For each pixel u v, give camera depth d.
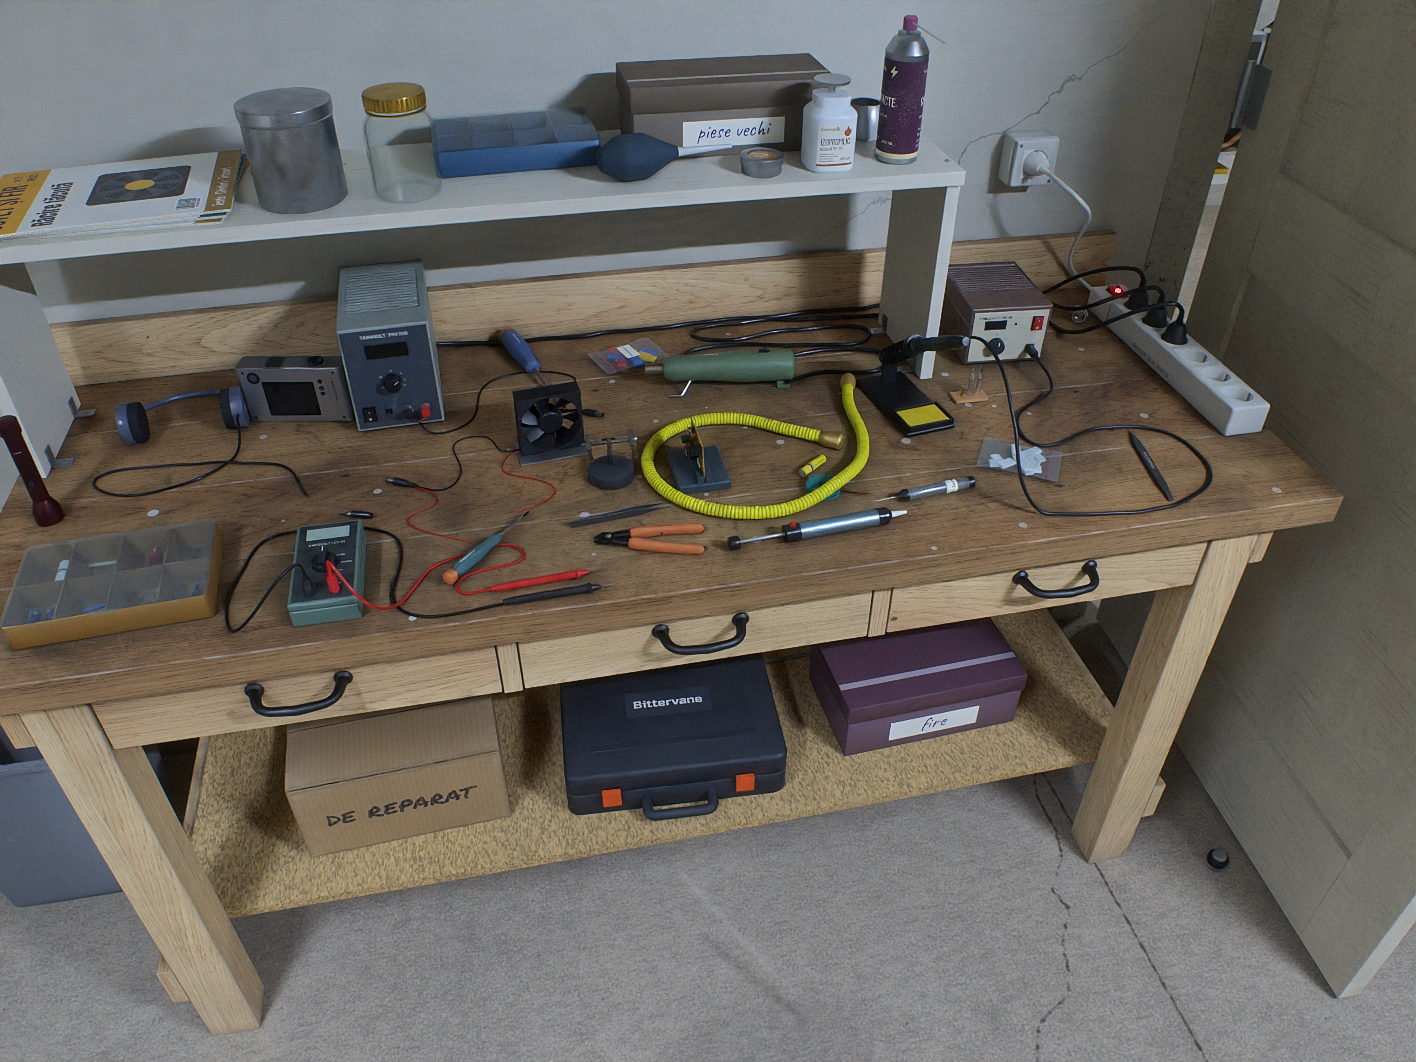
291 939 1.675
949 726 1.752
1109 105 1.585
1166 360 1.492
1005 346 1.512
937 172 1.302
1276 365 1.631
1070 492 1.290
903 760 1.724
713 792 1.631
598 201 1.228
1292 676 1.664
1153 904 1.742
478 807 1.595
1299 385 1.584
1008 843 1.836
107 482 1.285
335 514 1.239
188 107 1.309
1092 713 1.807
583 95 1.410
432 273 1.514
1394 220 1.365
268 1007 1.585
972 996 1.616
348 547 1.144
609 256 1.558
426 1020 1.576
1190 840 1.841
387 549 1.190
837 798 1.664
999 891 1.761
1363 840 1.517
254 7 1.259
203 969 1.441
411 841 1.591
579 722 1.663
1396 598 1.430
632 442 1.268
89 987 1.601
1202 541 1.364
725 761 1.607
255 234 1.162
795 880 1.775
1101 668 2.170
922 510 1.258
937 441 1.374
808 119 1.265
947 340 1.285
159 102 1.298
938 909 1.734
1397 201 1.357
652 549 1.186
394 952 1.662
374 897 1.738
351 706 1.210
